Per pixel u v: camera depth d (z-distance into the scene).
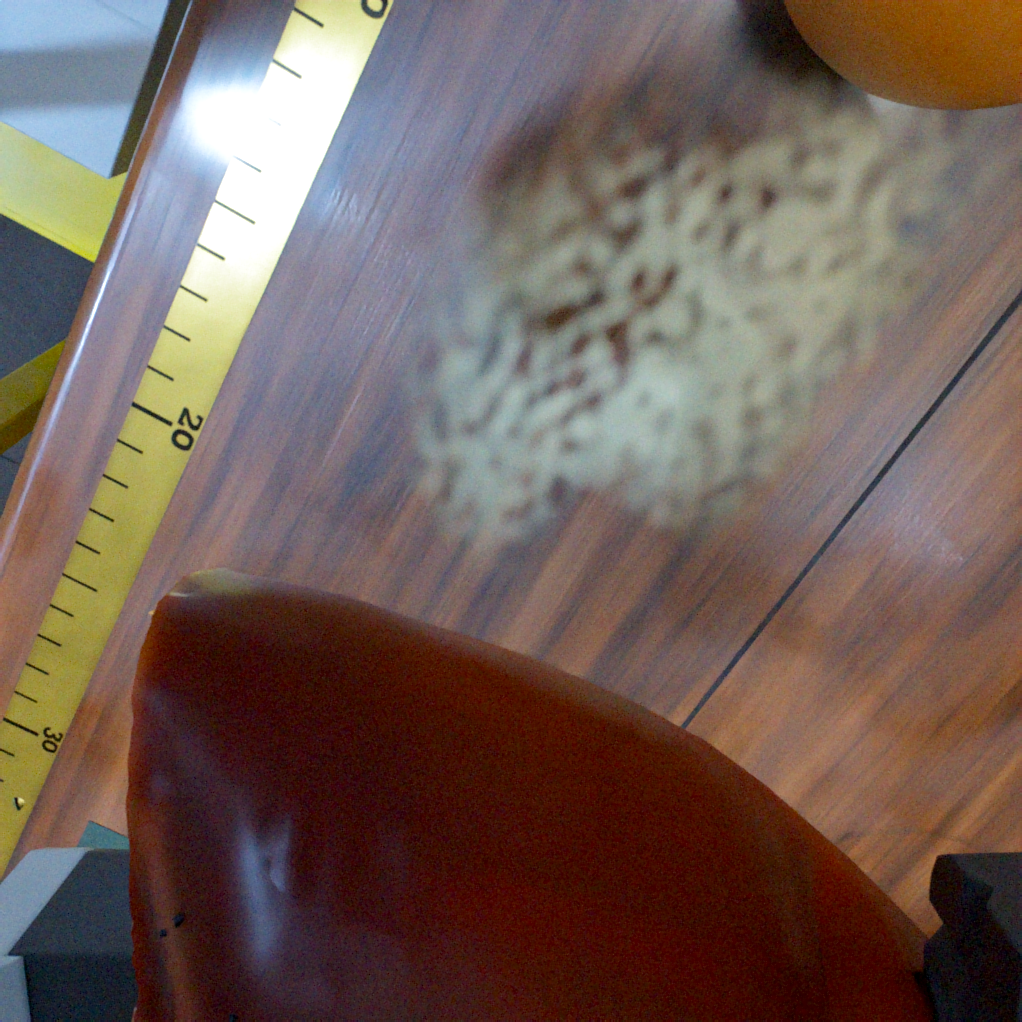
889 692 0.257
